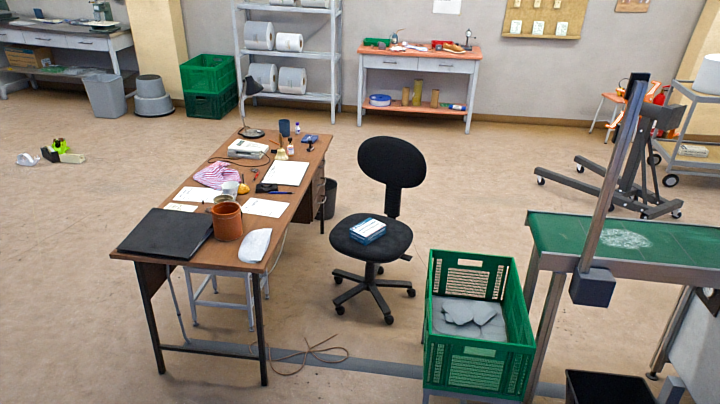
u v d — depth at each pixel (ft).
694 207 13.685
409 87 18.402
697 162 14.160
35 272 10.330
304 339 8.843
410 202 13.453
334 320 9.289
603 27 17.407
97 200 13.020
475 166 15.677
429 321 6.479
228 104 19.348
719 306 6.891
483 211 13.137
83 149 15.852
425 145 17.119
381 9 18.024
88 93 17.945
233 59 19.429
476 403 7.781
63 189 13.487
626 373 8.442
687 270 5.852
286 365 8.315
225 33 19.173
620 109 18.635
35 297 9.661
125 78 19.224
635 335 9.244
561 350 8.836
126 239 6.909
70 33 17.948
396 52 17.024
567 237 6.358
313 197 10.084
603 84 18.290
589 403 7.670
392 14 18.055
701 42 16.593
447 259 7.994
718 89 13.621
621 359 8.711
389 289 10.140
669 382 7.658
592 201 13.820
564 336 9.145
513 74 18.510
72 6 19.489
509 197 13.885
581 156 15.339
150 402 7.625
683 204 13.820
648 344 9.058
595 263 5.964
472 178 14.899
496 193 14.077
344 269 10.688
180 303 9.596
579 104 18.730
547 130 18.731
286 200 8.217
